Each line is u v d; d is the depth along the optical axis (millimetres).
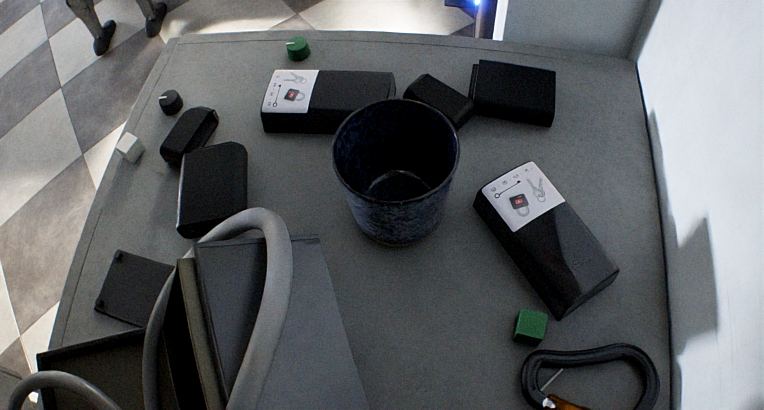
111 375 320
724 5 305
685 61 384
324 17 1586
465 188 438
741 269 288
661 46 437
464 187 439
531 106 447
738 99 296
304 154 452
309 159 450
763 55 259
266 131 460
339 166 362
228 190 409
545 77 463
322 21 1578
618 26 505
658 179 446
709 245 337
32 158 1367
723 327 304
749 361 265
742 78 289
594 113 476
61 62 1562
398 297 398
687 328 360
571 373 373
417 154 416
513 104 448
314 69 496
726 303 304
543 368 375
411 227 375
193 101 482
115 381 319
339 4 1615
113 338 316
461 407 363
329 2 1621
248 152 453
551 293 378
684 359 357
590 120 472
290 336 247
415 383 370
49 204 1290
